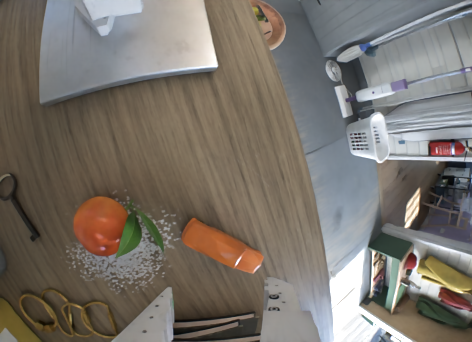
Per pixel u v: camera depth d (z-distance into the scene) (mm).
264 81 201
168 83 165
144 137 161
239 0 183
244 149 197
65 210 136
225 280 198
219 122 185
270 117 205
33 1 92
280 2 1215
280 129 211
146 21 139
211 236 161
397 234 1654
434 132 1016
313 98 1355
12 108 106
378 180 1759
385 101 1391
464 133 786
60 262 133
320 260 250
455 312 896
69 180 137
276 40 1134
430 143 1062
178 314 180
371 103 1526
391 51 1124
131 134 157
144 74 145
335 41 1170
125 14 130
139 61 142
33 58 109
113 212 121
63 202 135
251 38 192
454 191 2097
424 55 887
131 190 159
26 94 112
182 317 181
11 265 107
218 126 185
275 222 216
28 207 120
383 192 1817
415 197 2287
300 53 1297
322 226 1464
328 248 1519
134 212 150
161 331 51
